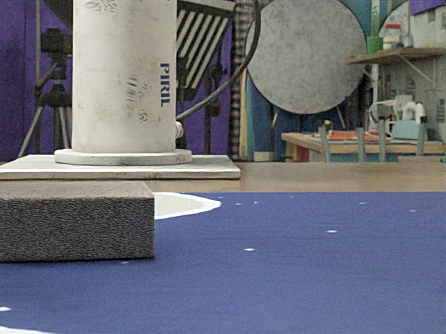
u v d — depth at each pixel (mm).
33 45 5187
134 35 833
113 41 830
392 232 469
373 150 3306
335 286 331
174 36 872
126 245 380
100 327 268
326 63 4538
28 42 5183
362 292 321
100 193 388
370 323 276
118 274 350
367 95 4683
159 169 782
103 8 831
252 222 502
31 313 285
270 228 479
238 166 947
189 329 267
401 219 521
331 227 485
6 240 369
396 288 328
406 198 635
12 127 5168
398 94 4054
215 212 545
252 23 4483
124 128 830
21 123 5177
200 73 2578
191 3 2336
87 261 377
